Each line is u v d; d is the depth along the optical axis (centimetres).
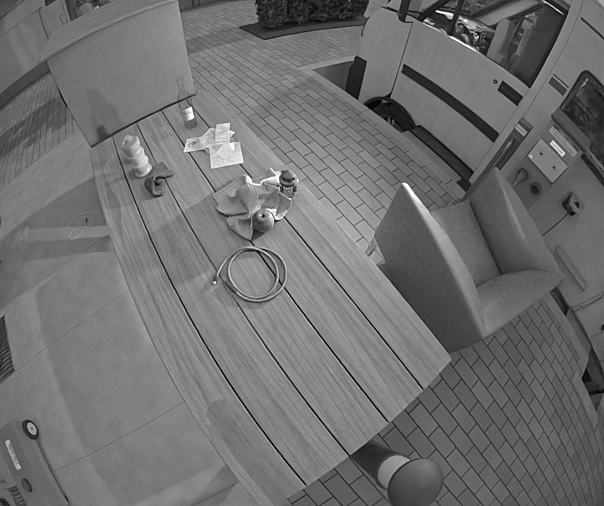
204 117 116.0
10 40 200.1
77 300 147.6
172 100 122.3
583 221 129.6
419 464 49.9
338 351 74.2
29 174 196.9
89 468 100.7
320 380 70.4
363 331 77.0
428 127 233.5
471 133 197.6
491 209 122.5
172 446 116.6
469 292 87.7
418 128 240.3
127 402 124.3
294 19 333.2
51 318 139.5
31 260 156.4
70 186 189.7
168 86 114.4
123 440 113.7
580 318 154.1
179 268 82.5
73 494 88.2
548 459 107.5
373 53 230.3
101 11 84.1
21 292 144.0
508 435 121.3
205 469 112.8
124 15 70.9
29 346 127.9
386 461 62.1
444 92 195.3
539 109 124.3
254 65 279.3
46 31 237.7
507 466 111.0
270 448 61.3
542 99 118.1
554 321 157.4
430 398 135.3
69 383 123.0
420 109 228.8
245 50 300.5
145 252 84.2
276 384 69.3
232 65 278.9
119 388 127.3
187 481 108.3
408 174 209.5
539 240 102.2
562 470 99.5
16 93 296.9
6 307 136.5
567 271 156.8
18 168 201.6
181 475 109.5
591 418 115.6
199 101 122.2
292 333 75.9
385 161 214.0
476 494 104.5
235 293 80.1
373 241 149.4
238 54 294.2
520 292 90.2
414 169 212.8
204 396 66.3
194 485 107.7
